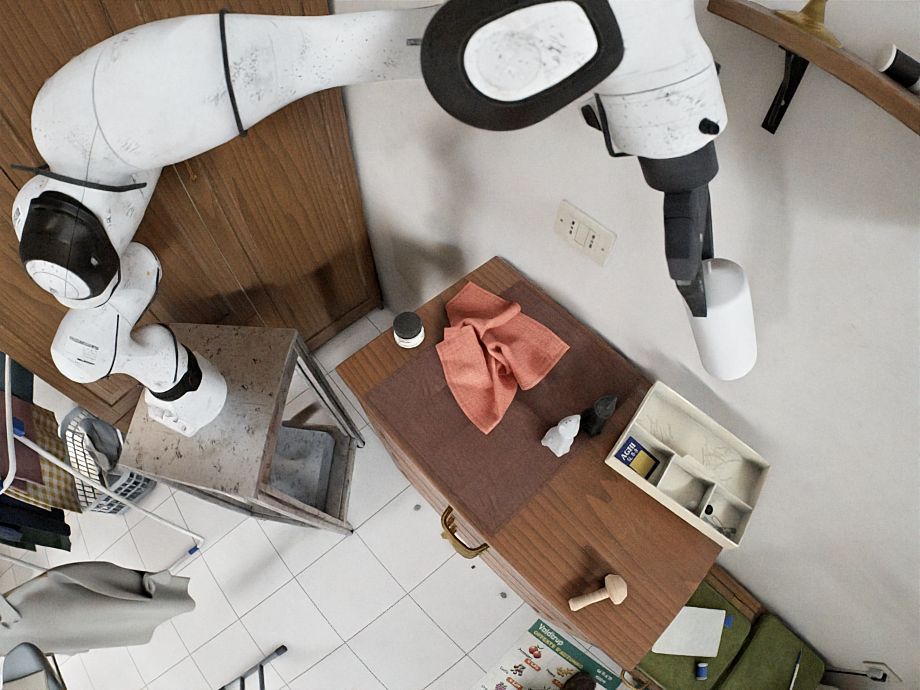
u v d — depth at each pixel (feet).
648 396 2.057
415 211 3.630
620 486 2.111
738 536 1.670
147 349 1.753
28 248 0.611
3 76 1.039
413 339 2.476
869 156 0.858
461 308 2.707
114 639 2.403
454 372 2.415
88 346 1.344
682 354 2.178
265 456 2.344
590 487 2.108
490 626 3.857
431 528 4.461
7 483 1.488
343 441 4.487
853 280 1.142
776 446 1.914
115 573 2.181
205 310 3.591
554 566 1.873
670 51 0.570
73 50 1.299
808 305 1.374
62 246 0.659
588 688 3.279
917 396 1.062
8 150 1.302
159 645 3.186
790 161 1.119
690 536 1.944
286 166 3.287
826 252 1.189
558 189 2.178
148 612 2.655
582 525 1.993
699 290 0.919
